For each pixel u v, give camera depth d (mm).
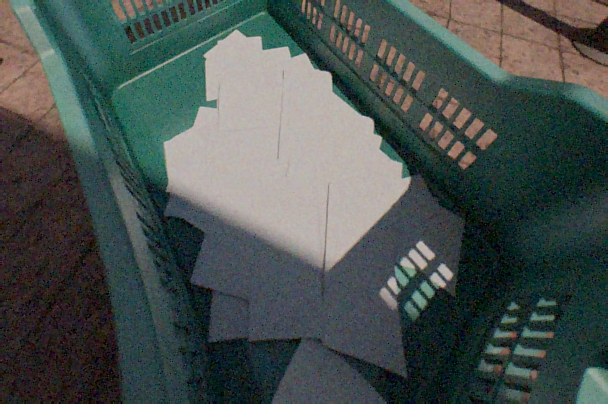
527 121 381
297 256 486
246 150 584
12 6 400
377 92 591
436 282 481
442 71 449
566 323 317
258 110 629
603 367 278
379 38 526
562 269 377
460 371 404
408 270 491
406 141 578
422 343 453
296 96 646
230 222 511
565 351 299
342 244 496
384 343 440
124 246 287
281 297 459
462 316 469
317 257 486
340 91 671
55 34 439
